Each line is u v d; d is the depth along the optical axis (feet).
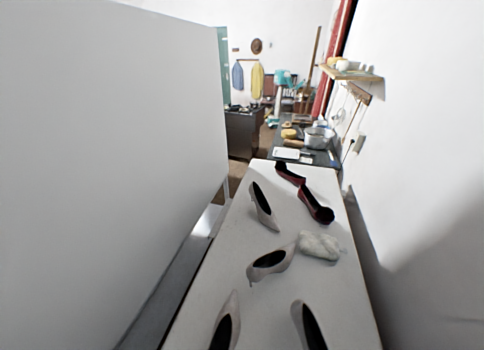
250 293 1.794
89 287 1.524
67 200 1.256
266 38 13.408
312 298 1.753
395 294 1.879
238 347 1.467
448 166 1.520
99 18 1.257
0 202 0.955
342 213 2.669
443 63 1.758
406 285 1.754
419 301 1.580
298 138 5.538
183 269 4.144
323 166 4.206
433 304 1.448
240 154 9.241
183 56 2.198
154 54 1.769
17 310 1.097
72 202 1.289
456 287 1.297
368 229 2.626
